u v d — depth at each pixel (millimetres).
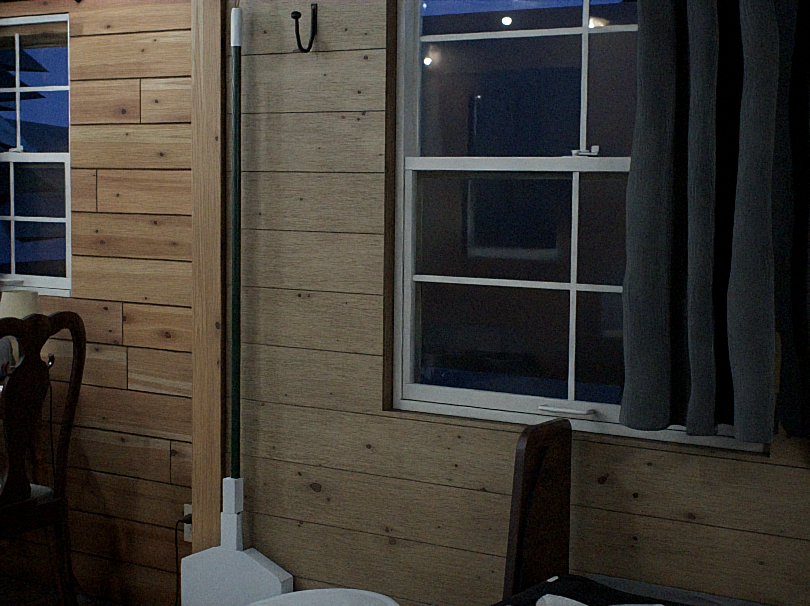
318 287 3275
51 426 4433
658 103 2676
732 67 2685
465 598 3110
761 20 2526
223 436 3455
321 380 3288
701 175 2623
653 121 2679
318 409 3299
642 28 2664
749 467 2732
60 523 3996
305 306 3299
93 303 4481
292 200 3300
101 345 4473
